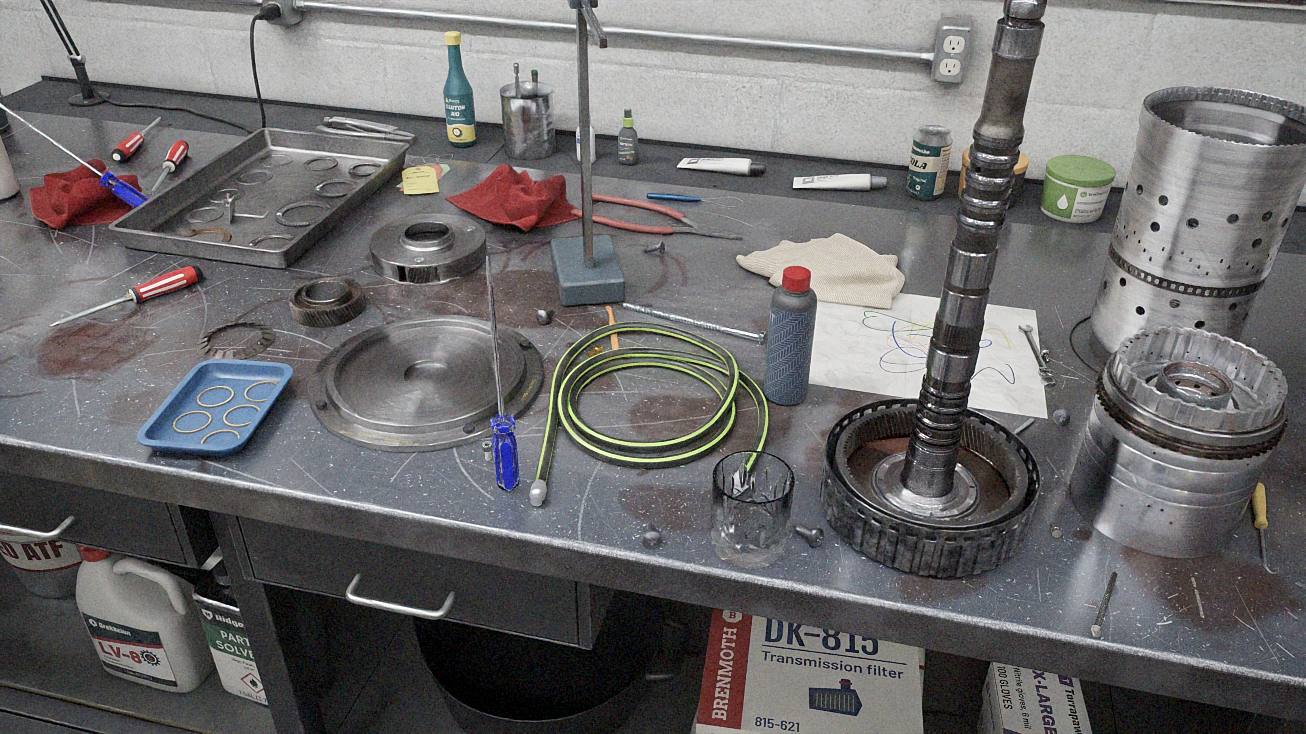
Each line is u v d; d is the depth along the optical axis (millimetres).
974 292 975
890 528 1056
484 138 2051
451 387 1310
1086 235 1714
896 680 1517
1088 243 1689
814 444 1241
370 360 1360
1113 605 1030
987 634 1017
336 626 1865
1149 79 1754
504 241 1674
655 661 1806
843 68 1869
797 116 1938
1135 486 1063
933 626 1029
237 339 1422
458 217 1668
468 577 1186
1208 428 1002
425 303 1508
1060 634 999
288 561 1251
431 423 1231
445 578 1197
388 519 1141
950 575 1062
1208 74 1727
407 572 1208
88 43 2235
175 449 1203
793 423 1275
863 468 1160
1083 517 1138
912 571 1062
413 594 1227
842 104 1905
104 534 1313
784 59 1886
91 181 1707
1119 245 1316
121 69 2251
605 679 1768
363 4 2029
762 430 1241
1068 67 1775
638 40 1933
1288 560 1086
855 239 1693
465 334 1415
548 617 1190
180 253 1614
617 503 1149
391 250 1570
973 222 936
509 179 1772
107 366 1362
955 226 1737
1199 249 1229
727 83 1936
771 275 1564
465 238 1606
